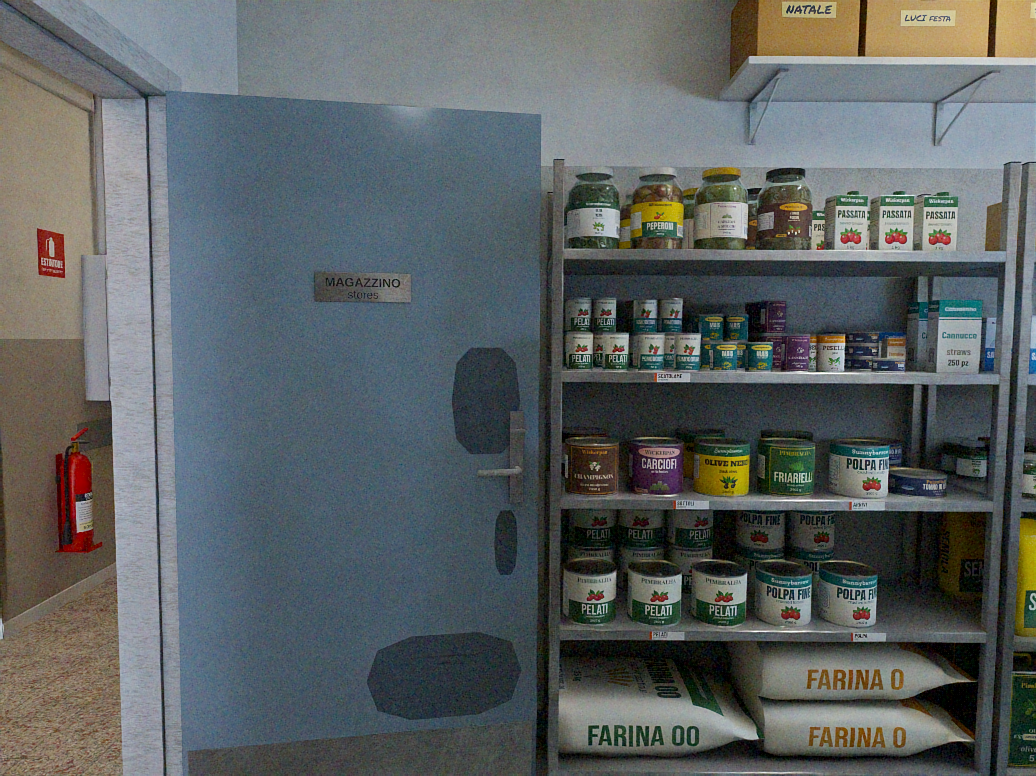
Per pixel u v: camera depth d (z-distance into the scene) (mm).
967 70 2066
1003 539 1984
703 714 2050
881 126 2348
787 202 1930
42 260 3487
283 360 1902
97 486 3958
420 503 1991
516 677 2074
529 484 2043
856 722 2035
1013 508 1954
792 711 2053
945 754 2102
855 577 1996
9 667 2956
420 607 2011
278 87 2345
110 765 2282
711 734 2035
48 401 3542
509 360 2009
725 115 2347
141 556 1931
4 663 2992
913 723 2040
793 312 2389
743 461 1992
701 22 2328
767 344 1954
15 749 2367
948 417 2411
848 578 2002
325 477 1941
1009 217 1903
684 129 2351
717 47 2333
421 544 2000
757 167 2358
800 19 2042
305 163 1879
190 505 1884
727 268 2122
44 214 3503
